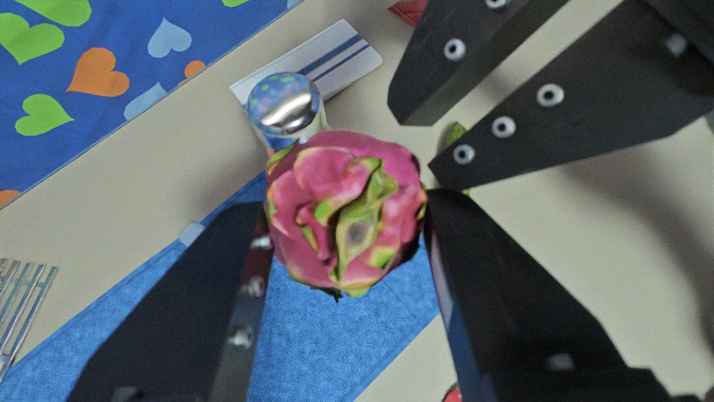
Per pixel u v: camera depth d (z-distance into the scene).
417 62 0.131
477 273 0.108
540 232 0.464
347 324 0.433
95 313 0.454
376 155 0.135
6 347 0.449
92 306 0.458
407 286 0.445
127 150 0.543
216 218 0.133
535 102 0.109
